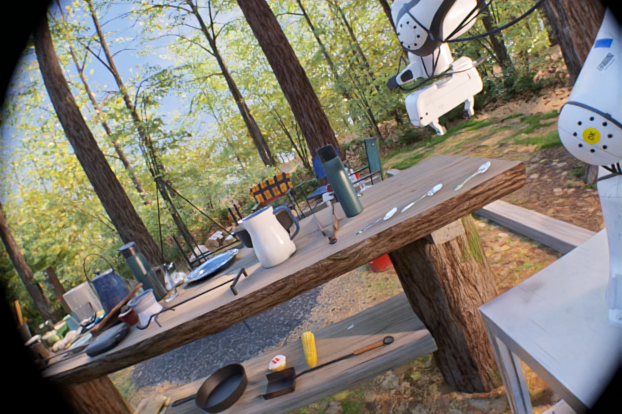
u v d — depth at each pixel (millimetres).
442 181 869
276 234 842
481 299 919
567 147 339
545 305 514
